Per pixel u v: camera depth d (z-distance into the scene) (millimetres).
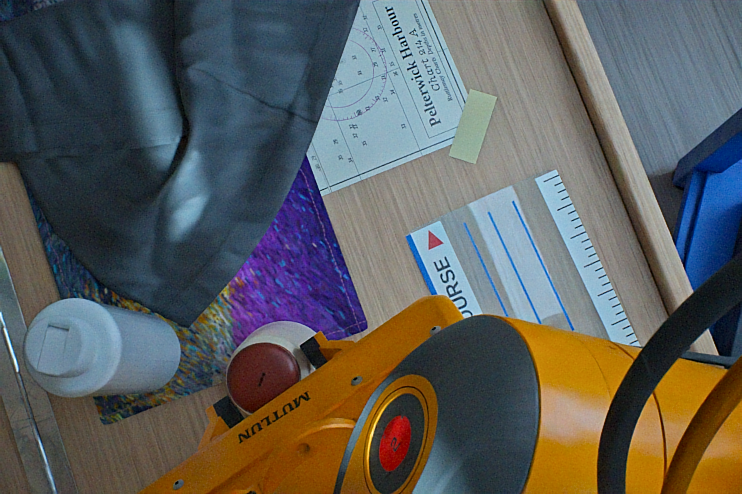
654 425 338
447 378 338
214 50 691
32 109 709
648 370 216
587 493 321
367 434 363
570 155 696
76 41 707
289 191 700
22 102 710
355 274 692
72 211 702
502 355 335
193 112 671
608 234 688
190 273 693
